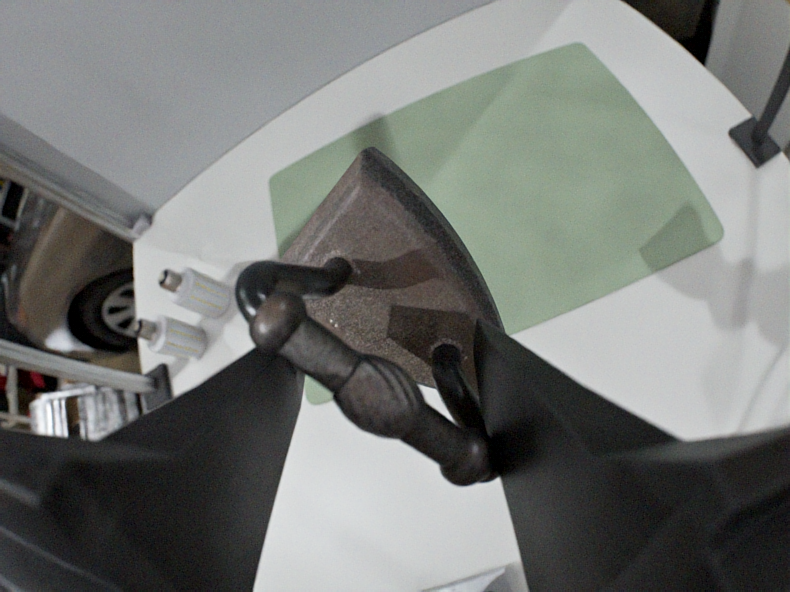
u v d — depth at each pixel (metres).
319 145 0.557
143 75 0.438
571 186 0.406
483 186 0.443
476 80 0.491
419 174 0.477
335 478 0.411
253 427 0.069
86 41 0.342
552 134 0.431
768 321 0.290
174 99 0.500
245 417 0.066
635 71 0.417
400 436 0.077
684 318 0.331
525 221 0.414
